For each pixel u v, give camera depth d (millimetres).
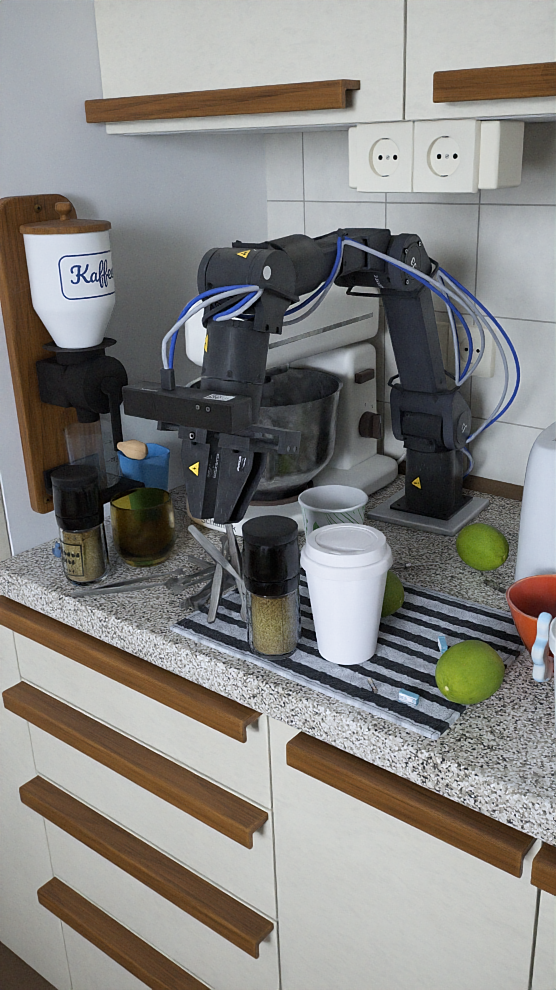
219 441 804
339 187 1331
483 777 737
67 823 1196
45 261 1019
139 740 1087
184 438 827
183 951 1176
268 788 953
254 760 953
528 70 767
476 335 1254
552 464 920
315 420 1156
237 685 899
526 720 805
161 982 1174
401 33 862
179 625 975
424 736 788
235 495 805
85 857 1269
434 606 998
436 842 820
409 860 850
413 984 903
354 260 919
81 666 1114
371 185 955
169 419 764
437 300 1288
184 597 1045
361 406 1326
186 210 1289
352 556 833
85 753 1107
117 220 1194
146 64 1072
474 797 747
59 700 1175
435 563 1107
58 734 1135
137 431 1303
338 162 1319
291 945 1017
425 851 833
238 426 735
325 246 876
